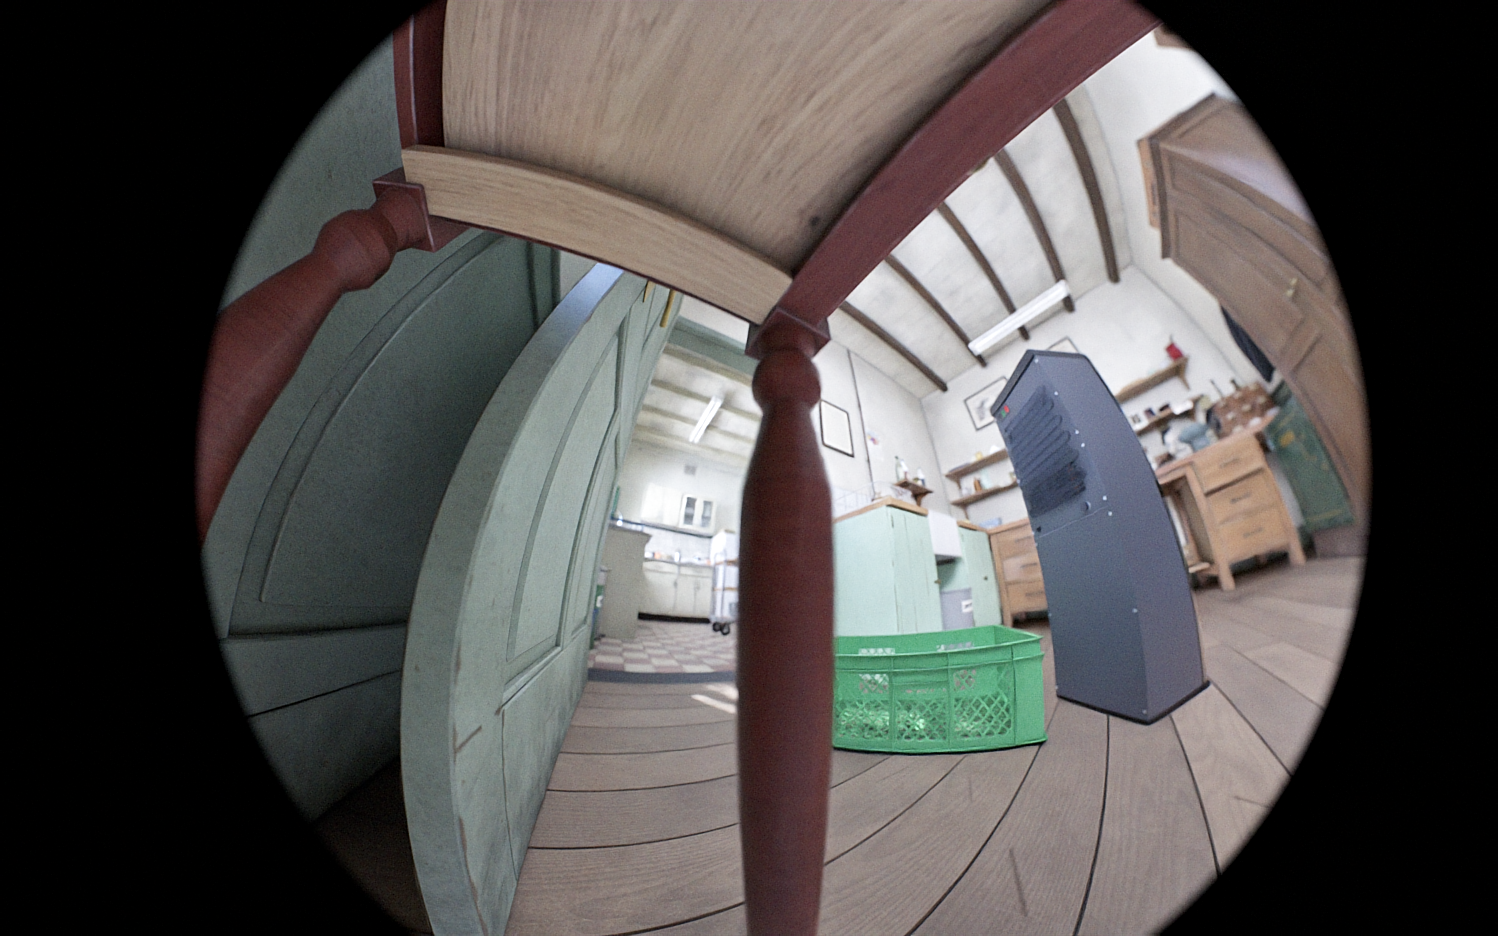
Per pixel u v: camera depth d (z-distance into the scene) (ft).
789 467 0.493
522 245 1.080
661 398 12.146
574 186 0.330
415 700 0.224
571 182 0.322
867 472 7.346
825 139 0.341
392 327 0.460
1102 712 1.032
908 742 1.481
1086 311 5.702
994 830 0.555
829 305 0.657
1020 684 1.330
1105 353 5.237
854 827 0.798
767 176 0.416
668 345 9.419
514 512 0.638
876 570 4.001
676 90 0.238
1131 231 3.160
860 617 3.987
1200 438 2.361
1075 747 0.849
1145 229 2.616
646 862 0.502
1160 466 3.025
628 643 5.370
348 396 0.334
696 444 15.576
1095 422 1.637
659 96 0.243
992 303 7.113
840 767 1.390
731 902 0.382
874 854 0.604
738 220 0.507
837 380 8.300
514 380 0.615
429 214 0.232
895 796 0.998
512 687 0.620
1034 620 5.856
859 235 0.483
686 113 0.283
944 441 10.461
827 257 0.537
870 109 0.277
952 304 7.471
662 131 0.307
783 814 0.253
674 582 11.941
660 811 0.846
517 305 1.321
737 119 0.305
